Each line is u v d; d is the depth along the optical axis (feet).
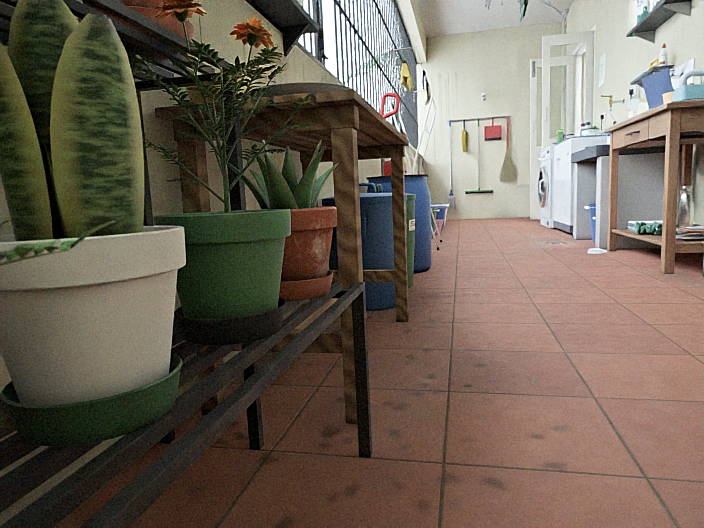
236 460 2.794
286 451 2.868
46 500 0.796
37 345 0.928
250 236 1.542
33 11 0.908
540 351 4.405
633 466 2.551
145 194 2.834
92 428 0.969
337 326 5.578
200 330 1.599
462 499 2.345
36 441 0.977
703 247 7.662
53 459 0.940
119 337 0.976
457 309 6.113
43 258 0.871
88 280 0.901
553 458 2.661
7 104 0.904
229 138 2.662
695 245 7.682
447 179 25.327
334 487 2.490
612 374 3.795
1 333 0.947
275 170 2.071
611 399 3.356
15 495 0.860
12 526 0.734
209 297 1.582
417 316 5.860
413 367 4.152
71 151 0.914
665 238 7.732
